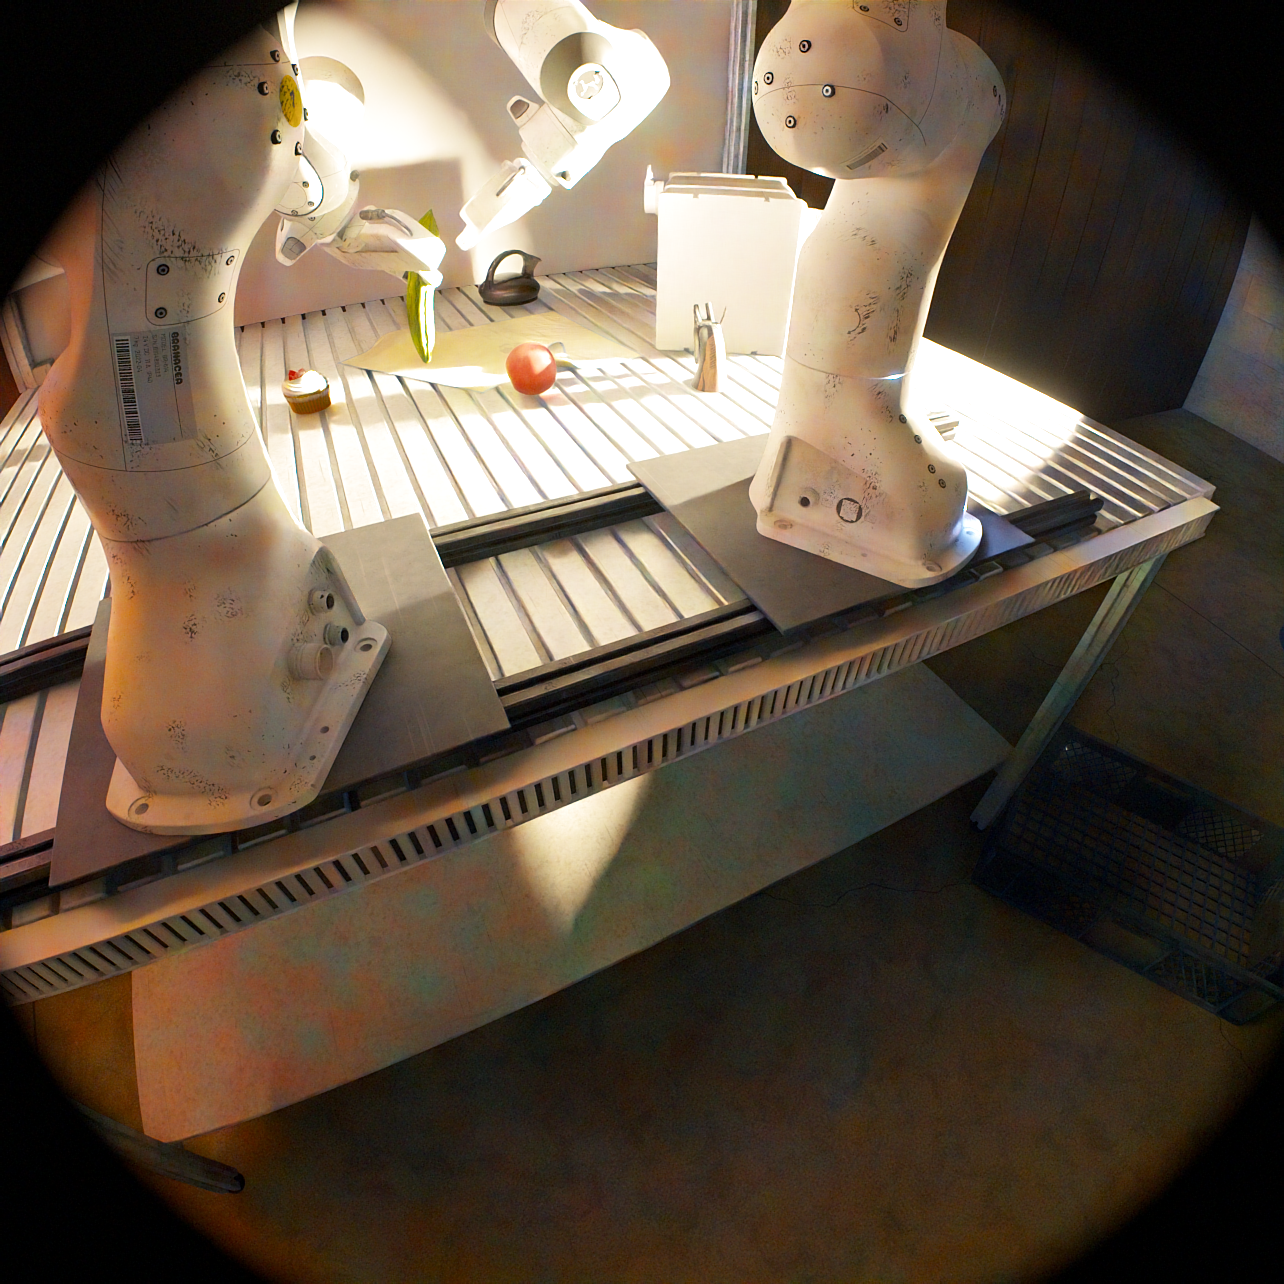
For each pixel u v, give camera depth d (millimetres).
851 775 1177
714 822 1103
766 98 352
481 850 1058
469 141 1159
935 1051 1036
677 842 1074
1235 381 2870
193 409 305
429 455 764
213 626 347
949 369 1018
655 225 1431
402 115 1079
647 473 663
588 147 689
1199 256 2447
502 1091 990
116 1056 967
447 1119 955
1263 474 2666
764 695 507
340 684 431
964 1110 965
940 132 375
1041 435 842
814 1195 886
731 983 1125
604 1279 804
